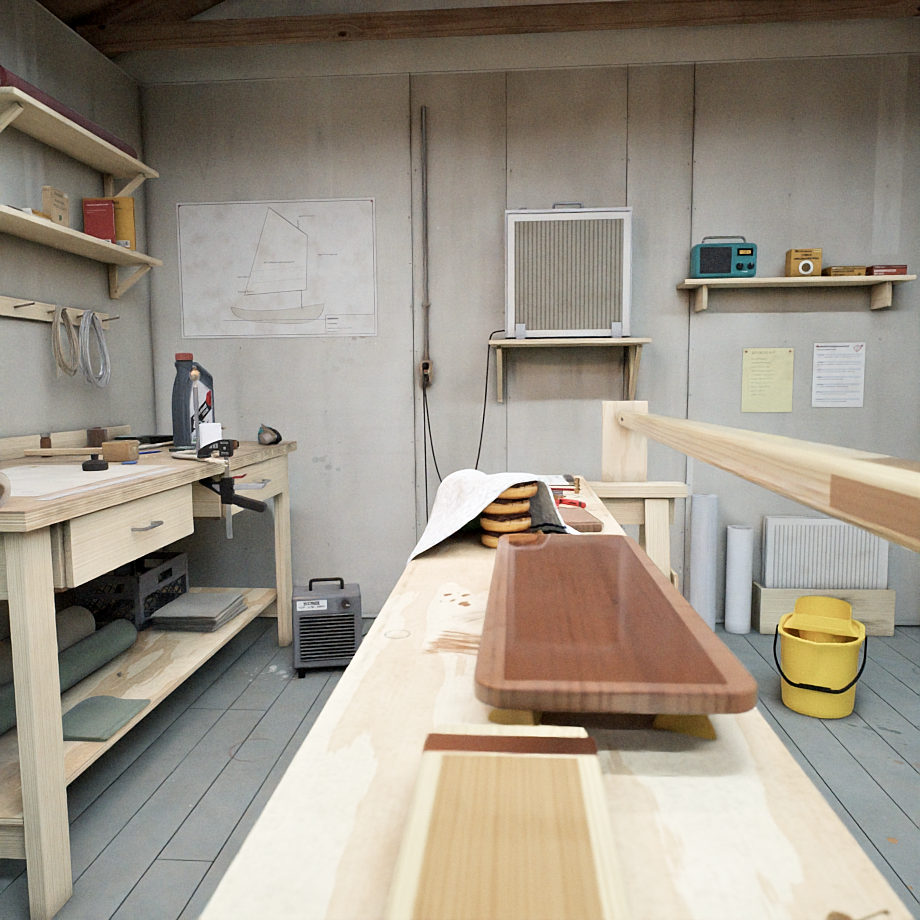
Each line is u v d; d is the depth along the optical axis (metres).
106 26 3.028
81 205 2.935
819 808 0.518
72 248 2.774
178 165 3.418
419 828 0.422
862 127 3.187
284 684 2.784
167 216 3.445
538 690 0.568
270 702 2.626
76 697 2.123
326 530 3.536
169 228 3.450
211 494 2.460
